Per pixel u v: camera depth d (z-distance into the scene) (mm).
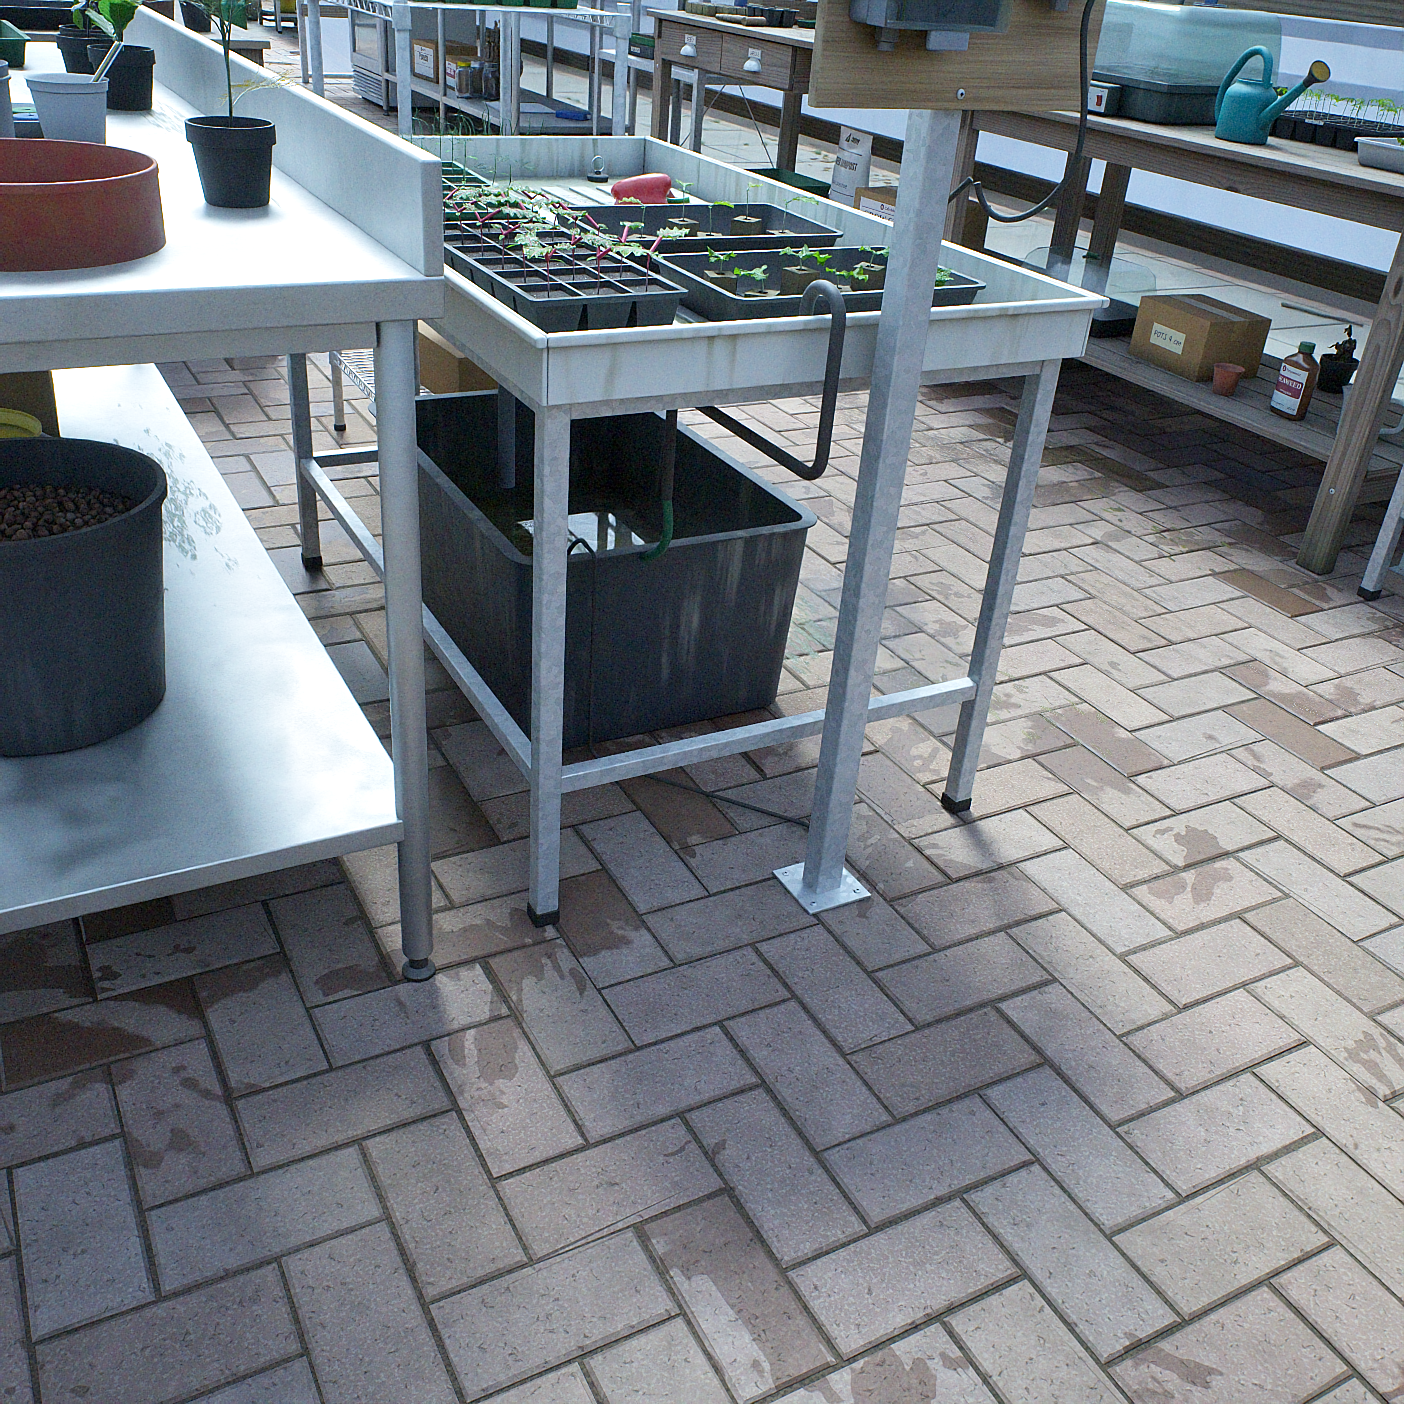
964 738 1990
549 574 1503
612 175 2598
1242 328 3335
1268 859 2006
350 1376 1204
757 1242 1359
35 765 1572
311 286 1176
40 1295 1251
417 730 1473
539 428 1428
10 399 2389
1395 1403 1253
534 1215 1367
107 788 1542
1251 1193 1456
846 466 3356
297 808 1534
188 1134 1424
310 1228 1336
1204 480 3459
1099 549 3004
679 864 1892
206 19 3583
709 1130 1478
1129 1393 1245
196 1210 1344
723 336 1437
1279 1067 1625
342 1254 1311
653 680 2135
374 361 1273
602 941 1739
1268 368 3528
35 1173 1369
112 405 2658
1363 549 3118
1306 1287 1356
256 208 1424
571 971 1684
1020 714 2333
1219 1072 1611
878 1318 1292
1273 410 3172
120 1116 1443
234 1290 1271
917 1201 1416
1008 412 3843
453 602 2272
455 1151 1429
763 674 2242
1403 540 3186
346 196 1394
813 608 2633
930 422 3712
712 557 2063
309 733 1673
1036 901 1876
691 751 1736
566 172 2553
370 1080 1506
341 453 2561
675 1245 1348
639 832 1952
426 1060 1538
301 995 1620
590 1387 1215
